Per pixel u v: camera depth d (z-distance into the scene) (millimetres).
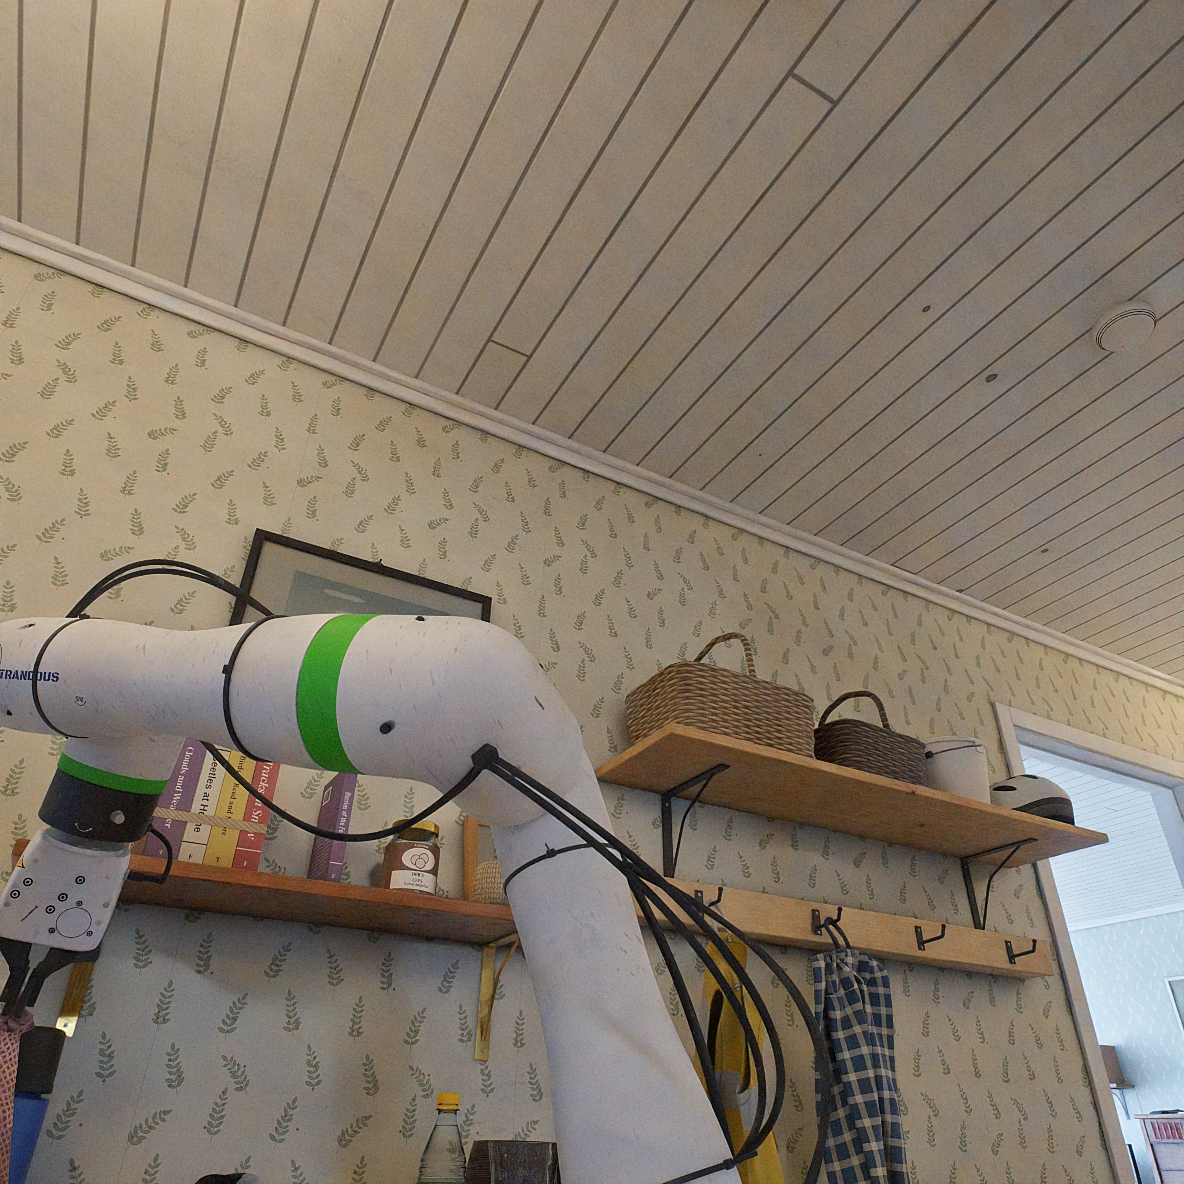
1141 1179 5529
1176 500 2206
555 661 1762
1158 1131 5272
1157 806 2867
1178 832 2789
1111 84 1347
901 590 2503
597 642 1841
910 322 1742
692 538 2152
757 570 2220
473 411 1946
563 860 701
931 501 2223
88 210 1556
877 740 1773
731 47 1310
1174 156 1444
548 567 1871
